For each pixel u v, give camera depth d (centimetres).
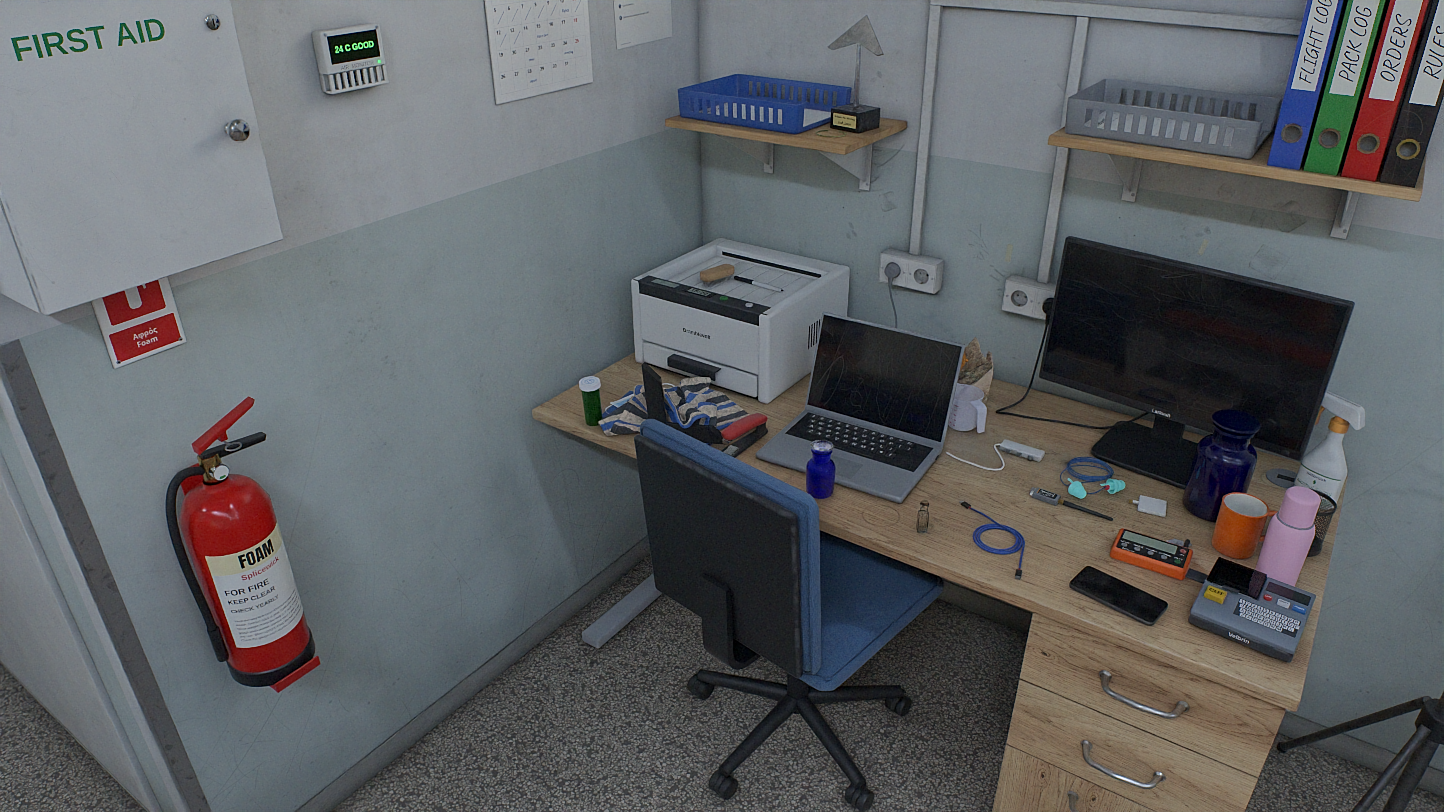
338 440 185.9
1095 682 162.3
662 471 180.5
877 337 205.2
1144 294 187.7
